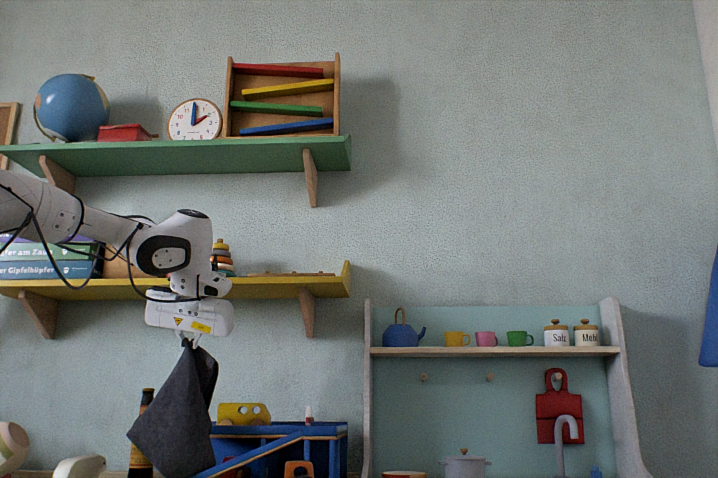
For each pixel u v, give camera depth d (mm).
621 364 1494
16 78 1999
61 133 1768
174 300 1329
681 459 1561
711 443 1566
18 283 1585
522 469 1557
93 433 1676
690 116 1808
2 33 2050
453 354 1567
